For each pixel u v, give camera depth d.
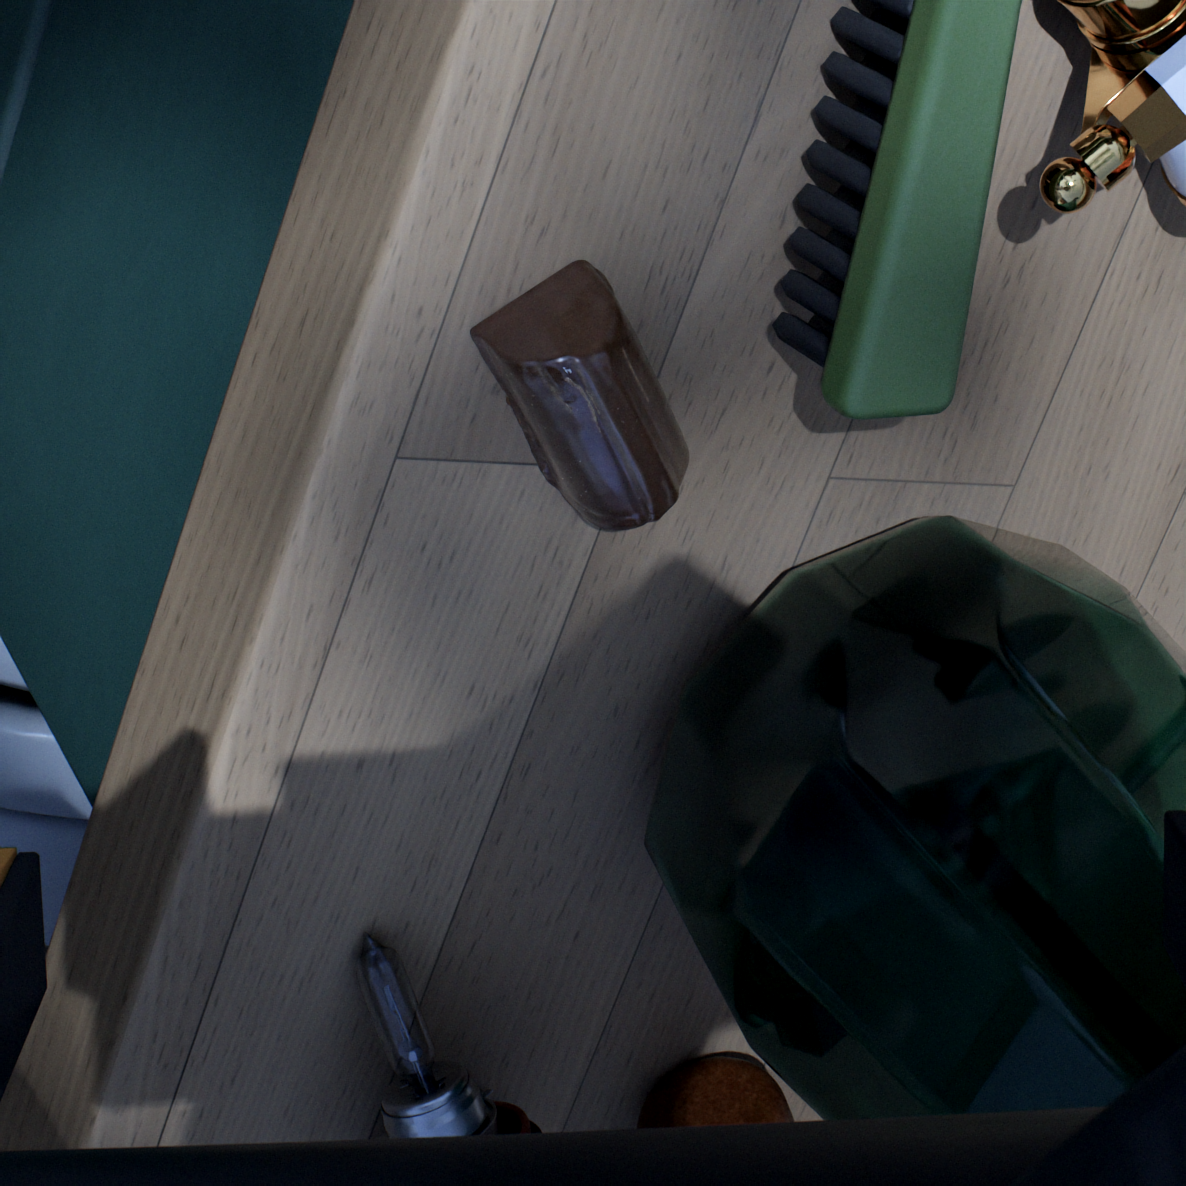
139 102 0.544
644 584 0.498
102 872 0.496
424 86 0.436
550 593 0.488
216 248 0.513
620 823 0.522
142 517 0.526
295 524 0.456
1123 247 0.521
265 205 0.500
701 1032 0.560
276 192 0.498
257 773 0.474
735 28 0.455
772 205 0.475
